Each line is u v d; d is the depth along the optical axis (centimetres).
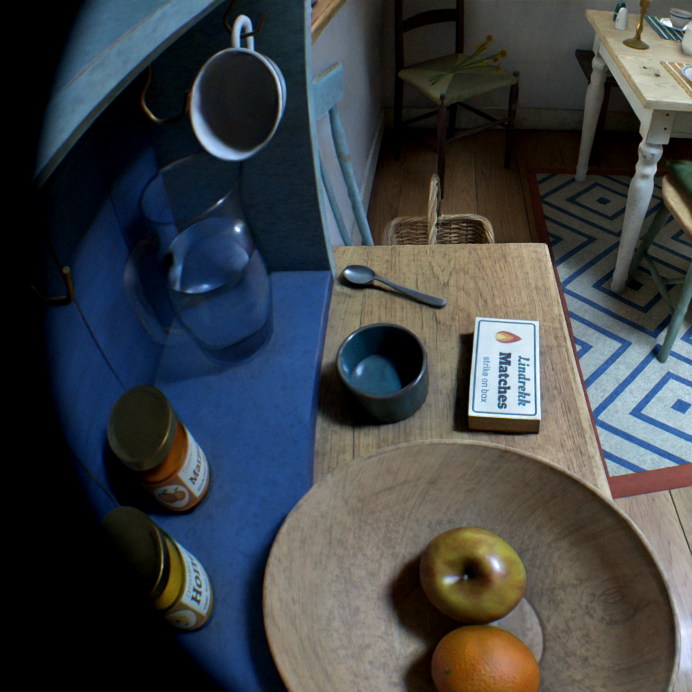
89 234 27.4
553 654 32.2
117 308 31.9
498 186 233.0
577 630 33.6
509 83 215.4
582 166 241.3
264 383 42.9
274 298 51.0
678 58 176.1
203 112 32.4
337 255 61.4
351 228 175.5
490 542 32.7
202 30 35.1
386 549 34.7
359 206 111.8
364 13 170.7
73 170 24.3
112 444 23.6
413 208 210.4
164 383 38.2
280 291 52.0
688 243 226.7
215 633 23.1
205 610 22.9
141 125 35.9
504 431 48.9
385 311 56.7
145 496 28.8
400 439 45.4
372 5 185.9
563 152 265.1
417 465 37.8
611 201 239.5
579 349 172.6
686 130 159.7
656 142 158.8
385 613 31.3
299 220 51.2
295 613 25.5
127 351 33.1
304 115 44.5
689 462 147.5
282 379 43.9
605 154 271.1
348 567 31.9
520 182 238.5
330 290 55.6
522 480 39.3
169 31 16.4
